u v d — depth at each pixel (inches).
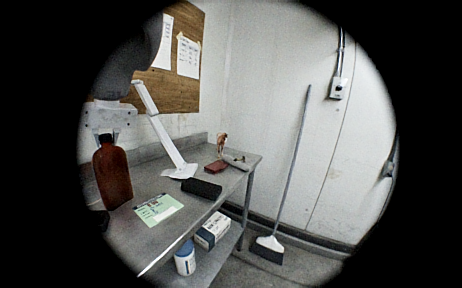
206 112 40.02
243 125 46.08
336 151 36.20
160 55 23.00
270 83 39.29
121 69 9.58
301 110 37.62
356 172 35.03
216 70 39.41
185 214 15.18
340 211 39.16
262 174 47.53
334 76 32.09
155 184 19.67
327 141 36.64
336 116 34.23
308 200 42.81
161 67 23.81
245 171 26.70
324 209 41.21
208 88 38.30
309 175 40.91
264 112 42.11
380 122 29.77
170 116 29.37
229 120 47.85
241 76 42.32
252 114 43.86
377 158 31.87
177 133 32.24
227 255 33.16
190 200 17.48
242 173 25.81
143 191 17.79
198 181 19.96
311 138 38.26
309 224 44.51
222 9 33.97
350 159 35.05
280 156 43.34
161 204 16.02
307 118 37.46
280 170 44.44
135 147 23.88
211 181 22.20
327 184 39.21
